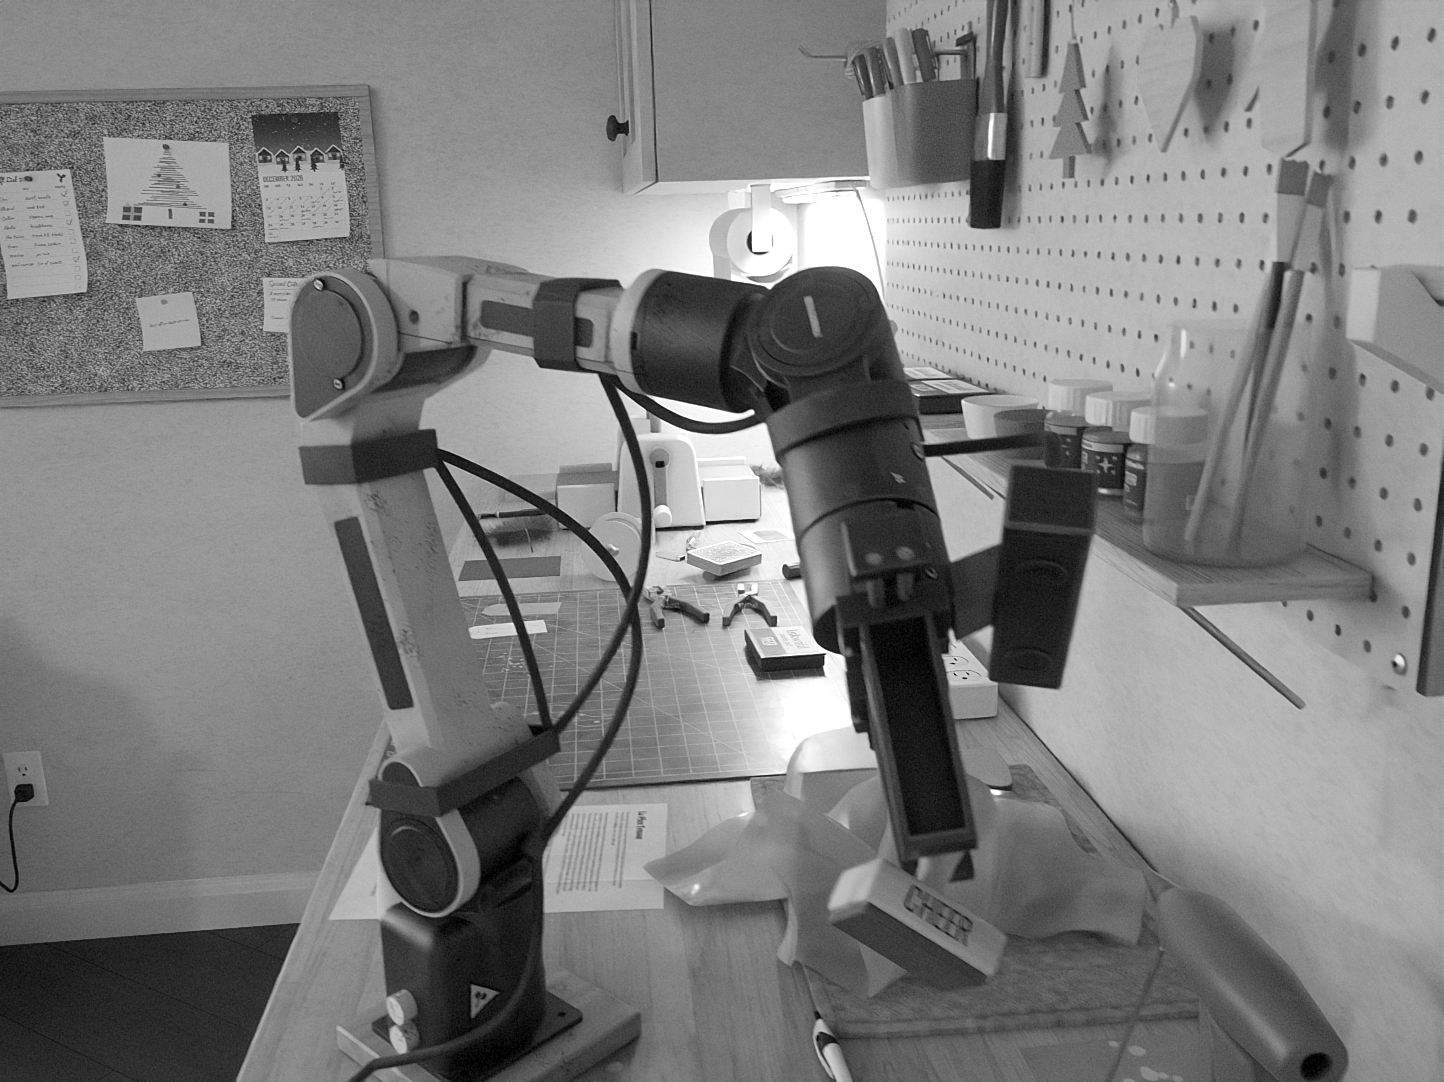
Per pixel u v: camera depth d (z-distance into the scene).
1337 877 0.702
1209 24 0.741
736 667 1.372
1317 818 0.719
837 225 1.993
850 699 0.478
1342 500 0.633
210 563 2.416
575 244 2.340
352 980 0.825
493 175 2.297
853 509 0.474
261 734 2.509
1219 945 0.587
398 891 0.700
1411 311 0.461
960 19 1.217
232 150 2.231
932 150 1.174
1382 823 0.658
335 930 0.885
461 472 2.422
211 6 2.183
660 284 0.562
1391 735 0.646
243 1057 2.180
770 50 1.551
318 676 2.492
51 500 2.358
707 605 1.595
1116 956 0.820
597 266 2.354
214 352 2.312
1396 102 0.575
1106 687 1.013
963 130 1.172
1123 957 0.819
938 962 0.402
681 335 0.548
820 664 1.359
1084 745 1.067
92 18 2.169
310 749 2.526
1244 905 0.808
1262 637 0.768
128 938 2.560
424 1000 0.696
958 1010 0.769
